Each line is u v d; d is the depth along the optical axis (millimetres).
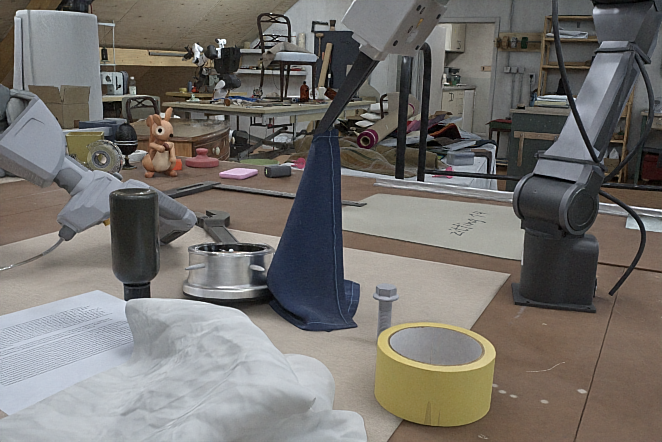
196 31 8389
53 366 602
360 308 772
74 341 657
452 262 972
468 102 11701
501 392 583
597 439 513
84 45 4813
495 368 630
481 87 11955
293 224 728
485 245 1063
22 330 679
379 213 1272
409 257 991
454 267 944
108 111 7008
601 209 1356
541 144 5232
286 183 1574
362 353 651
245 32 9223
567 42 7684
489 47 11757
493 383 600
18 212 1197
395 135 3824
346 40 8918
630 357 664
